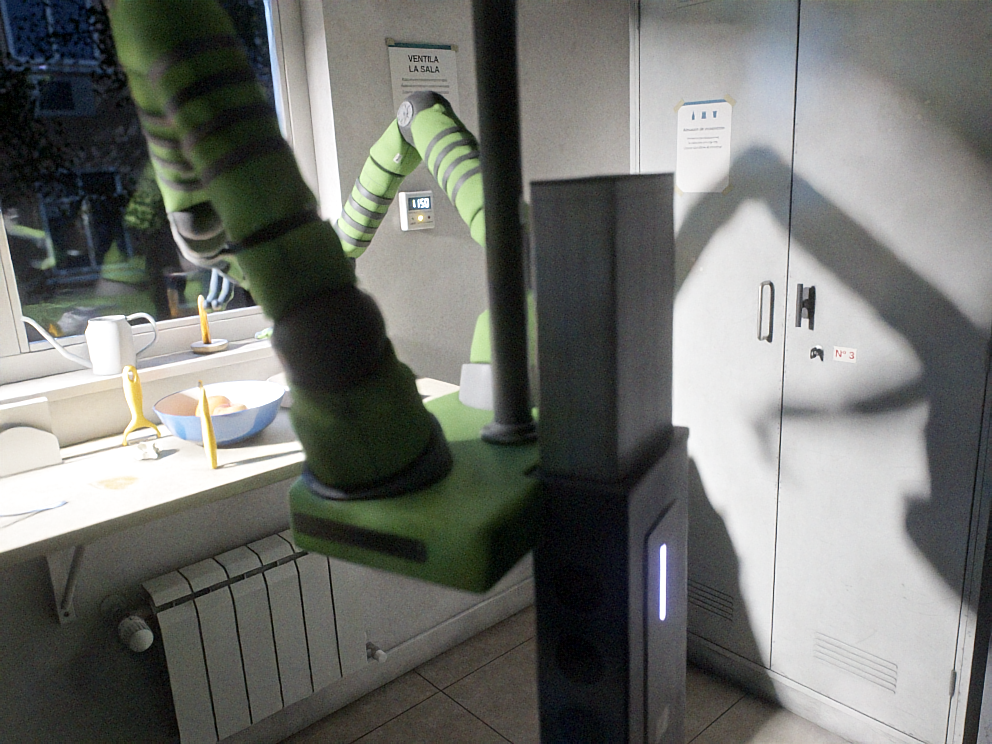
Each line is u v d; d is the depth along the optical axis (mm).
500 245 951
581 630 915
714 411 2000
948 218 1506
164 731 1814
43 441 1446
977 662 1674
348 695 2137
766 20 1693
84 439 1600
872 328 1657
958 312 1526
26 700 1604
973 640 1633
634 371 879
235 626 1754
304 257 771
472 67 2100
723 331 1932
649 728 984
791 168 1719
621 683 905
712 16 1784
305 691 1907
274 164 767
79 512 1247
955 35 1436
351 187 1915
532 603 2586
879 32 1530
